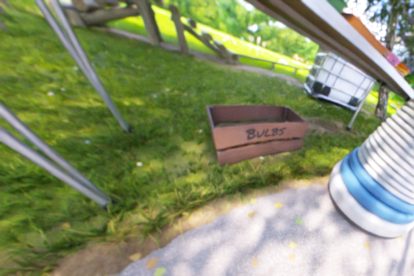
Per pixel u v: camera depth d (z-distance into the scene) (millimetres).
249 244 335
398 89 718
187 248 168
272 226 414
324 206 605
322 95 1269
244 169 390
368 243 666
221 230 273
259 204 404
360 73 1089
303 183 581
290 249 429
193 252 182
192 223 193
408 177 478
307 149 704
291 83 1278
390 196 530
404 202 568
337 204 591
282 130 439
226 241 278
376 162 473
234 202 330
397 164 459
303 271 427
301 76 2165
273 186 470
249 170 407
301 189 561
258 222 381
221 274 236
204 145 242
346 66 925
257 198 405
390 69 338
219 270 235
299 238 468
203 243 214
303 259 446
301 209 522
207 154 255
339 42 222
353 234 637
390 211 573
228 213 304
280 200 472
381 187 515
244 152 360
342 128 1180
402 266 737
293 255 425
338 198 571
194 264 176
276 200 460
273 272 359
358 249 616
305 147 701
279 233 423
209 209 250
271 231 405
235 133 255
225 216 294
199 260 192
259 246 357
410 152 412
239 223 328
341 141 1007
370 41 192
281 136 466
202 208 228
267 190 445
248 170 403
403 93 760
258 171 439
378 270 630
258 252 348
